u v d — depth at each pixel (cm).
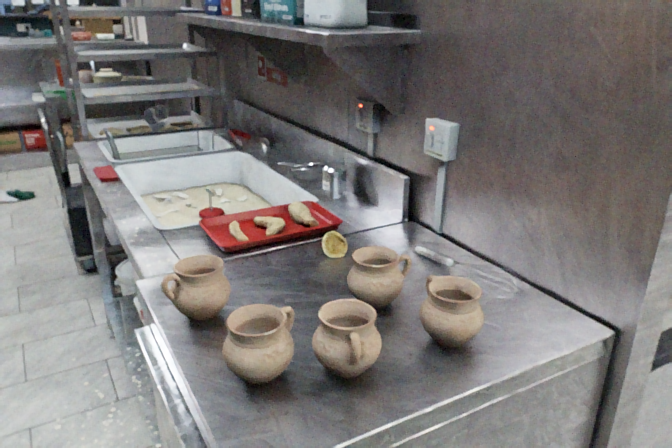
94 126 263.3
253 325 90.1
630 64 91.1
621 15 91.0
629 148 93.8
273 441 75.4
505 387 89.6
